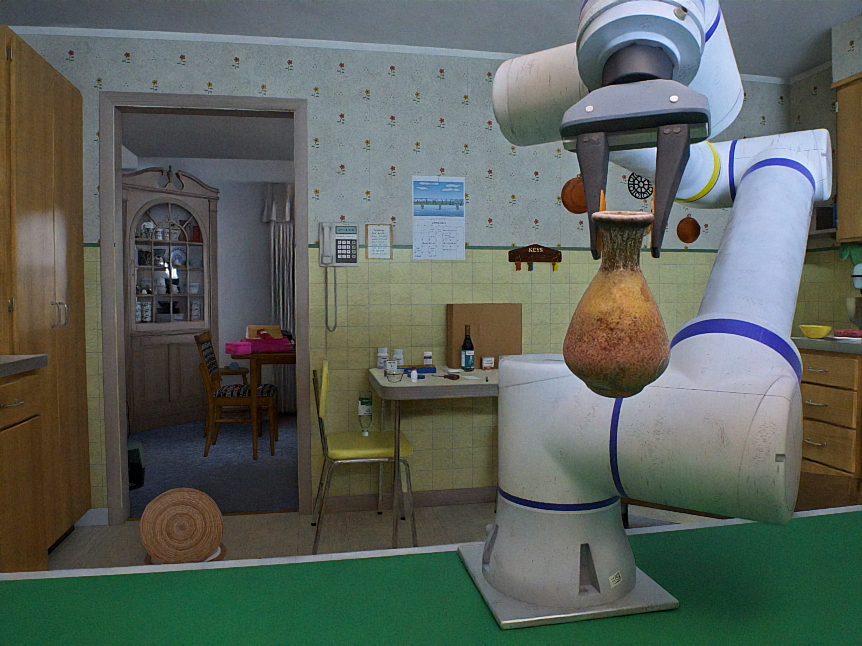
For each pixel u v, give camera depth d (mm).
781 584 792
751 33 3037
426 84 3260
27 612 723
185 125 4665
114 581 812
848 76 2861
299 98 3128
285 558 902
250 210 5875
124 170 5268
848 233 2884
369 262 3235
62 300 2639
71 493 2696
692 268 3586
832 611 717
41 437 2181
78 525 3008
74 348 2770
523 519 763
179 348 5504
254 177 5872
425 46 3238
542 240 3409
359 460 2693
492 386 2634
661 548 920
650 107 441
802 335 3621
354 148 3201
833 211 3220
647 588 770
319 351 3202
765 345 697
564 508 742
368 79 3202
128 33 2969
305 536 2910
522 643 668
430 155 3277
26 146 2294
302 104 3130
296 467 4114
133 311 5134
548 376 741
